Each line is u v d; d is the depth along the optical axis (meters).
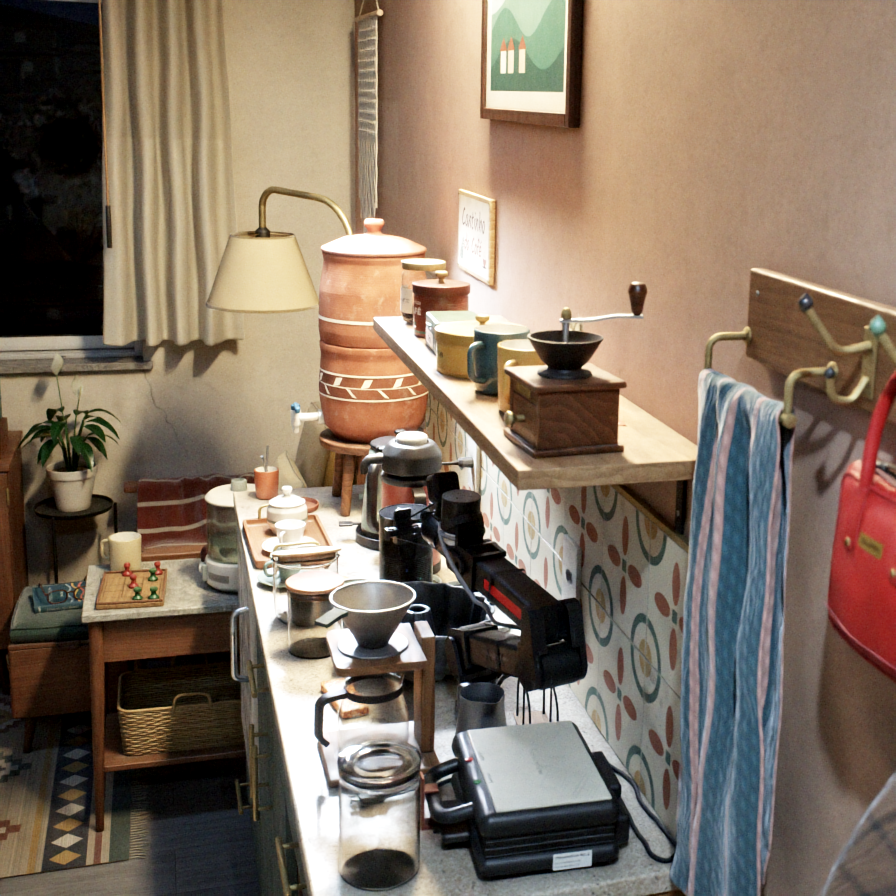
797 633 1.398
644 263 1.803
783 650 1.431
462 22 2.808
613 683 1.957
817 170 1.323
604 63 1.935
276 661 2.239
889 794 0.944
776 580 1.346
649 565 1.796
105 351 4.328
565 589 2.146
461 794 1.772
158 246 4.174
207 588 3.347
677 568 1.694
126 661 3.653
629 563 1.870
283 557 2.355
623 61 1.857
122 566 3.407
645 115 1.781
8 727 3.783
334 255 2.910
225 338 4.277
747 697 1.330
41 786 3.474
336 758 1.891
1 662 3.961
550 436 1.560
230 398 4.402
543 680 1.827
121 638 3.205
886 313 1.168
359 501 3.130
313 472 3.852
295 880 2.180
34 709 3.601
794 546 1.398
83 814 3.348
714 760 1.405
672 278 1.706
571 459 1.555
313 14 4.244
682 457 1.582
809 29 1.329
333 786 1.833
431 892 1.607
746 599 1.323
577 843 1.652
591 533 2.035
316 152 4.334
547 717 2.064
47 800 3.407
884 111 1.198
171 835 3.277
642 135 1.794
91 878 3.088
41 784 3.483
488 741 1.788
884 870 0.961
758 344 1.420
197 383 4.357
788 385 1.248
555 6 2.116
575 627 1.855
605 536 1.969
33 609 3.668
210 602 3.257
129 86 4.057
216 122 4.149
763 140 1.438
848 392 1.237
